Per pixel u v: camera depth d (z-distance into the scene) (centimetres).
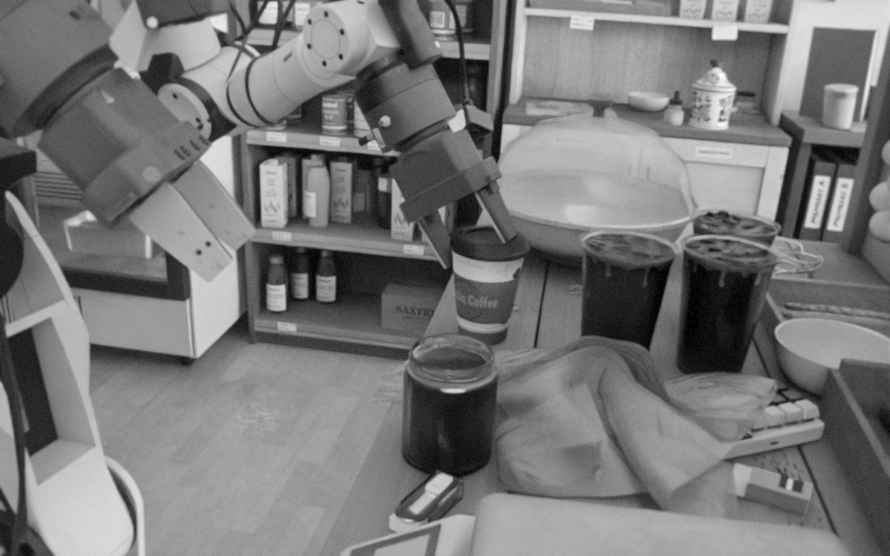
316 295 292.3
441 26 232.8
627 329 77.9
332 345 272.1
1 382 82.8
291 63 86.7
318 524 188.8
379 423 232.0
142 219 47.2
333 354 271.2
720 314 77.8
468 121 88.5
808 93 238.4
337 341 271.2
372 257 291.4
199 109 92.7
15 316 90.2
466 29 244.1
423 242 254.8
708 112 220.7
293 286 282.3
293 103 91.8
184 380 249.1
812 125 225.7
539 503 46.4
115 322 243.3
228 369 257.3
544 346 87.6
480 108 259.8
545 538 43.6
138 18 46.0
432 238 86.6
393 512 59.7
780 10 235.9
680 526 45.1
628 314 77.2
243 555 177.3
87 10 46.2
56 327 84.6
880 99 115.8
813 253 123.0
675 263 115.3
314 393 246.1
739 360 80.5
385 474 64.1
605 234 82.6
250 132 247.6
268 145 266.7
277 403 239.4
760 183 223.8
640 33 249.7
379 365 265.5
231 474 205.2
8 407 78.3
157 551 176.8
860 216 121.4
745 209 227.0
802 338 86.9
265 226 261.3
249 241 261.2
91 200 44.7
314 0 236.4
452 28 234.6
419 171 83.0
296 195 269.8
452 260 87.7
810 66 236.4
